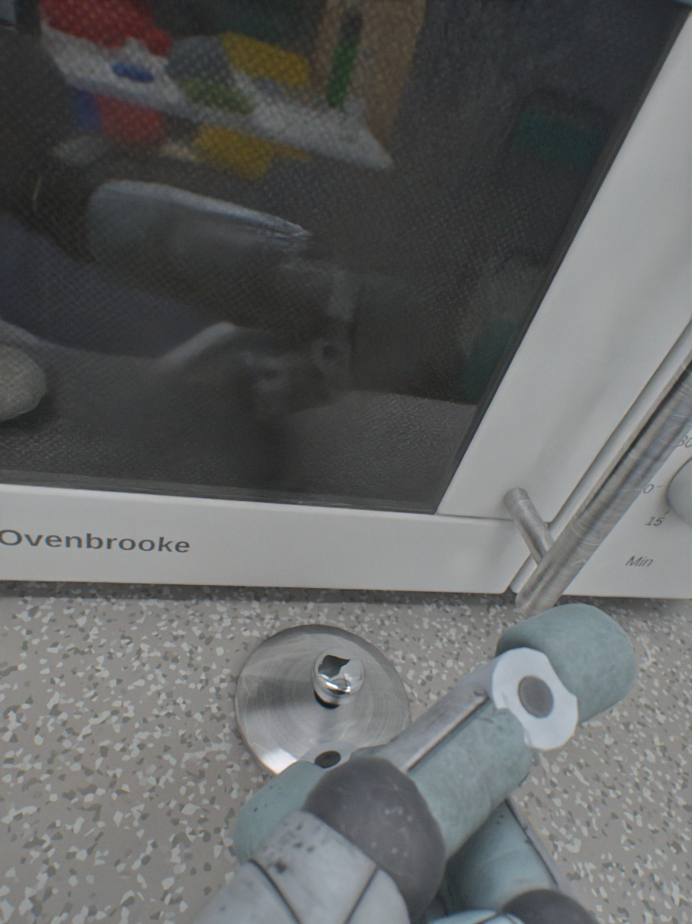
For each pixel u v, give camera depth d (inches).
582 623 5.40
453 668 10.33
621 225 6.68
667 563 11.43
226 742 8.35
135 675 8.71
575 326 7.46
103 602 9.45
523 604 8.55
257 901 3.56
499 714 4.69
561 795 9.13
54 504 7.85
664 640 12.30
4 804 7.14
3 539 8.09
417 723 4.75
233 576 9.44
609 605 12.64
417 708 9.56
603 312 7.40
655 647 12.08
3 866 6.71
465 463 8.72
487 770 4.43
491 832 4.62
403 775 4.26
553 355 7.69
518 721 4.71
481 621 11.31
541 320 7.32
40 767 7.52
